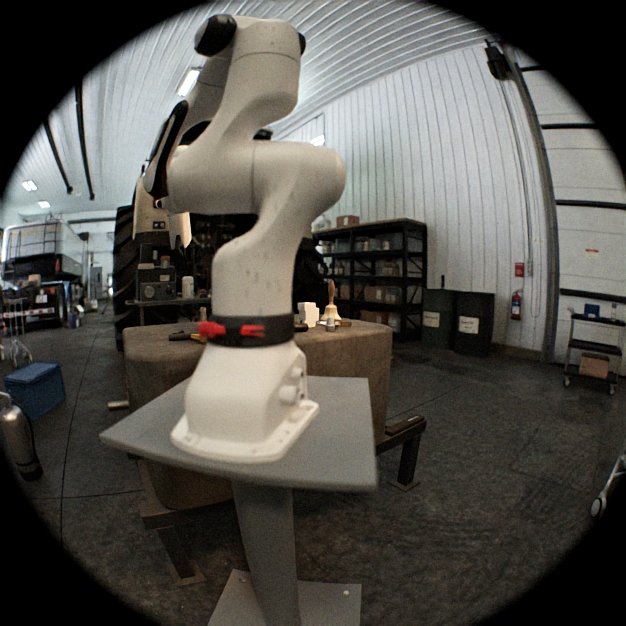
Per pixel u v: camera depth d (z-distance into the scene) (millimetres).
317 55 4413
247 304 378
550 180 3014
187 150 348
